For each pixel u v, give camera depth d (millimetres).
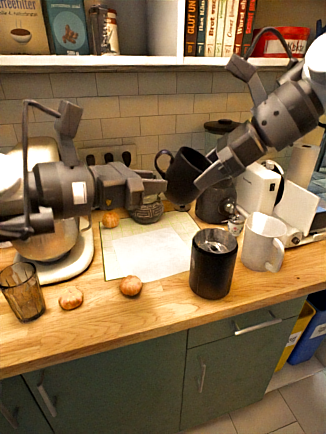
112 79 846
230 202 907
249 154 395
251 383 988
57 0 615
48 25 729
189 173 432
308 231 811
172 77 897
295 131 366
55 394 643
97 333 560
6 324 581
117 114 906
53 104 832
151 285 688
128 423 849
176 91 925
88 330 567
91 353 552
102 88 851
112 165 425
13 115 815
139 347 646
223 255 570
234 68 357
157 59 578
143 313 607
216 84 953
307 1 899
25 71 768
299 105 346
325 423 1121
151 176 473
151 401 817
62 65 539
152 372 727
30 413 654
